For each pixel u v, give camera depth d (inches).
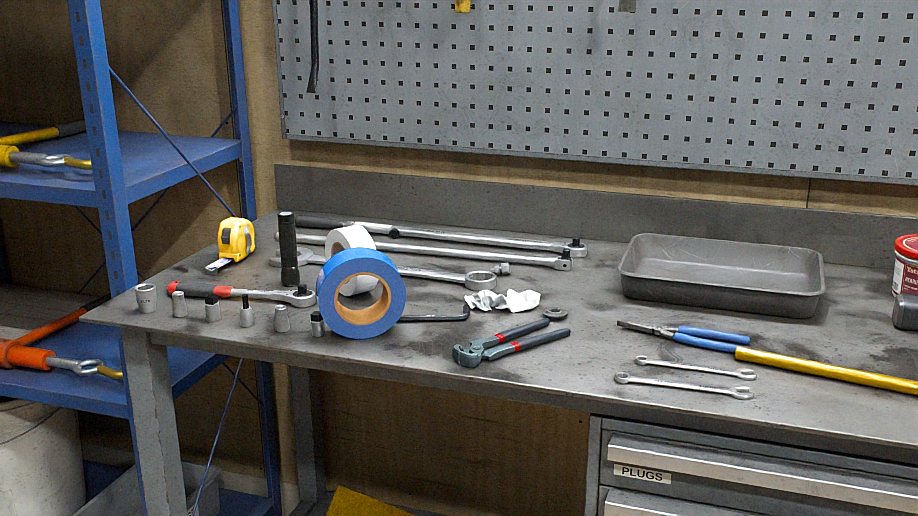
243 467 93.51
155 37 80.17
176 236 86.58
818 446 47.26
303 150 79.13
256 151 80.68
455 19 69.37
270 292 60.16
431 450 85.22
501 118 70.77
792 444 47.71
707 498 50.13
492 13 68.31
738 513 49.75
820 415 46.04
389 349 53.42
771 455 48.10
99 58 60.86
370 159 77.33
